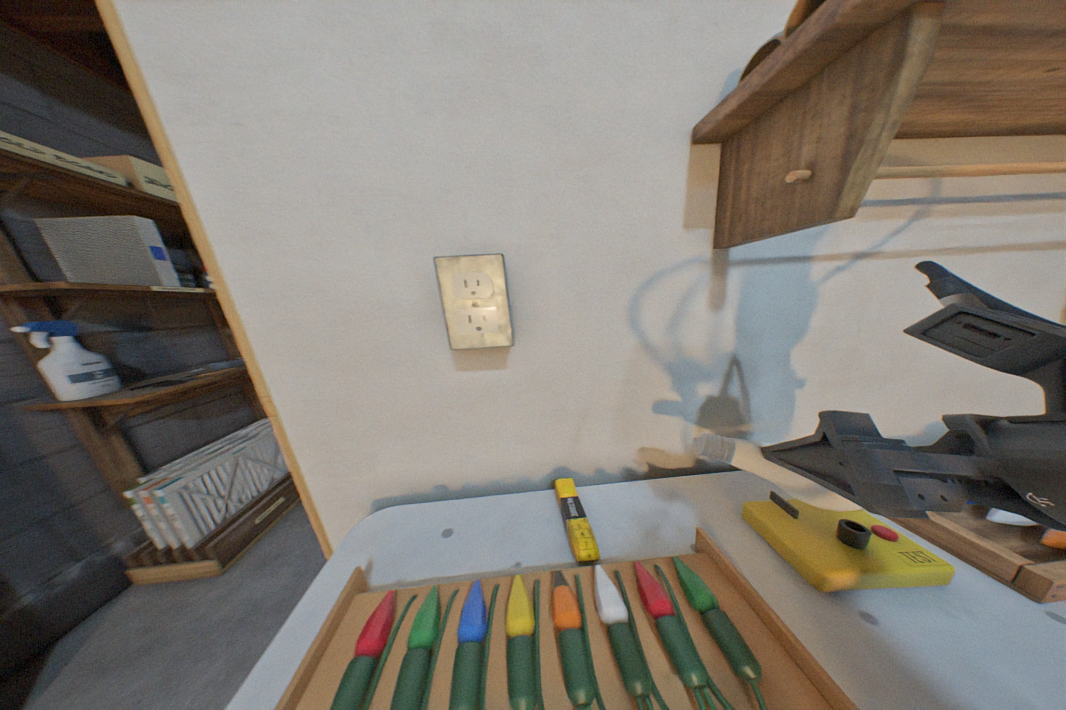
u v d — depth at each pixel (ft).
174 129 0.736
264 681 0.555
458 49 0.736
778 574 0.702
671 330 1.000
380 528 0.927
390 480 1.080
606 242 0.900
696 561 0.702
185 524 2.682
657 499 0.983
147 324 3.066
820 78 0.578
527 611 0.576
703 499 0.969
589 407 1.060
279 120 0.748
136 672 2.023
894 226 0.959
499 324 0.773
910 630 0.574
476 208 0.843
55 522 2.324
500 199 0.841
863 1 0.440
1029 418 0.386
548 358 0.993
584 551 0.746
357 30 0.710
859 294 1.019
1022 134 0.897
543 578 0.683
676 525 0.868
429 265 0.877
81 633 2.304
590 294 0.942
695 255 0.933
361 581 0.703
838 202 0.577
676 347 1.020
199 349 3.548
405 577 0.753
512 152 0.810
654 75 0.786
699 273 0.951
